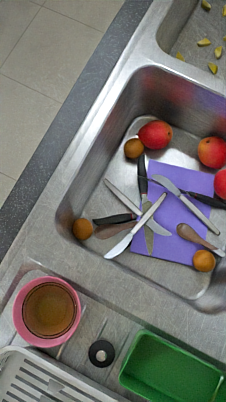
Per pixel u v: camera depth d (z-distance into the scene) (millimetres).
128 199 907
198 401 652
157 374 662
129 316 686
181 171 927
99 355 644
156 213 901
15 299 638
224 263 858
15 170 1640
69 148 748
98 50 796
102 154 859
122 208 929
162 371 663
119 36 802
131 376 658
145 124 921
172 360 667
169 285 890
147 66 789
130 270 895
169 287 889
